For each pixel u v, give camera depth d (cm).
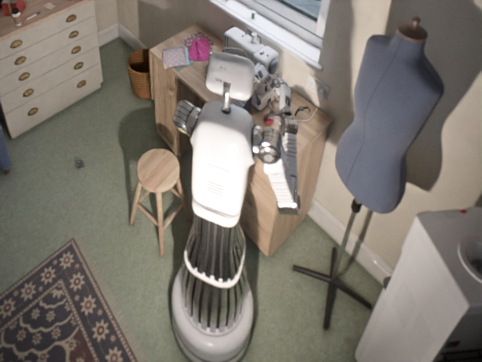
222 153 150.8
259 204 233.0
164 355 213.3
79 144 328.7
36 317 230.2
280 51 247.9
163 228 249.8
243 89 143.5
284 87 193.5
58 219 277.8
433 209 194.4
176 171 244.4
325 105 231.1
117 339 219.6
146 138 329.9
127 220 274.5
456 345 147.4
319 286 235.6
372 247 234.1
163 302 233.4
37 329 225.4
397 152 162.1
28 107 329.6
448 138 178.0
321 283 236.8
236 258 177.6
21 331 225.1
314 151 228.3
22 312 232.6
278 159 149.6
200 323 199.9
